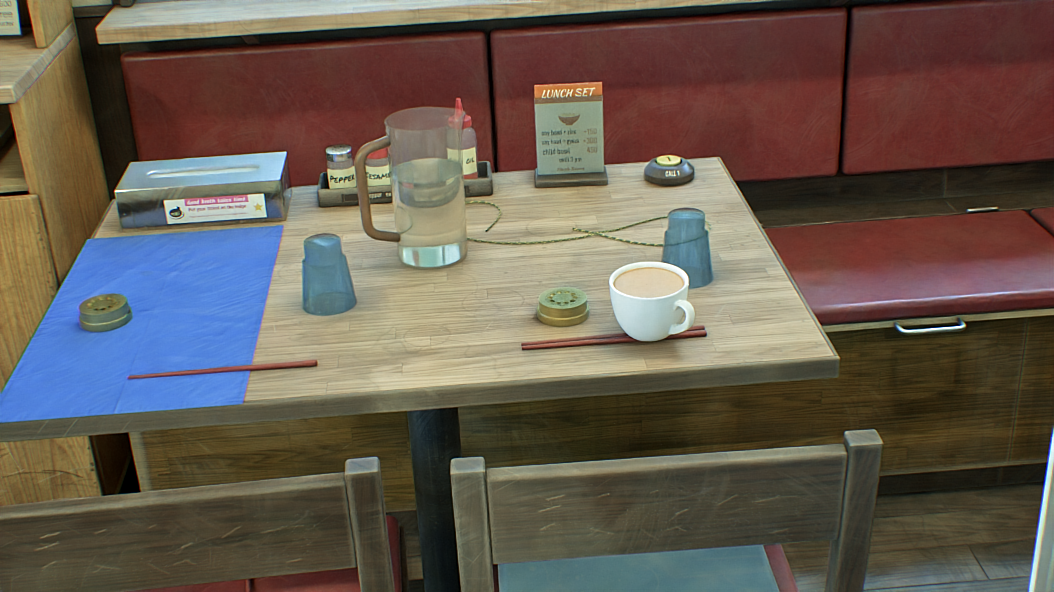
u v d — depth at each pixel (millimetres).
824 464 1240
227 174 2043
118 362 1650
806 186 2675
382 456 2369
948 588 2267
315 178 2554
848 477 1248
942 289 2328
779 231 2586
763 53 2509
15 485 2378
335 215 2053
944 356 2363
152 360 1650
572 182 2108
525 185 2129
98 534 1231
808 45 2509
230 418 1554
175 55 2432
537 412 2353
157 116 2478
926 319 2313
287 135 2512
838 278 2386
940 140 2613
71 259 2306
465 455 2381
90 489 2393
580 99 2081
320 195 2073
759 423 2396
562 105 2085
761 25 2485
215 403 1547
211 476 2362
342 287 1818
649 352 1612
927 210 2654
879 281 2368
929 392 2394
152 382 1600
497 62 2481
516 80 2498
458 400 1566
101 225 2061
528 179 2152
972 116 2596
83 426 1545
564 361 1601
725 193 2059
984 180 2697
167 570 1264
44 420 1538
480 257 1886
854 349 2343
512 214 2023
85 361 1656
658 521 1266
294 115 2496
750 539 1286
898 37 2515
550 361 1603
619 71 2504
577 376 1567
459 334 1677
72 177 2348
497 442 2374
